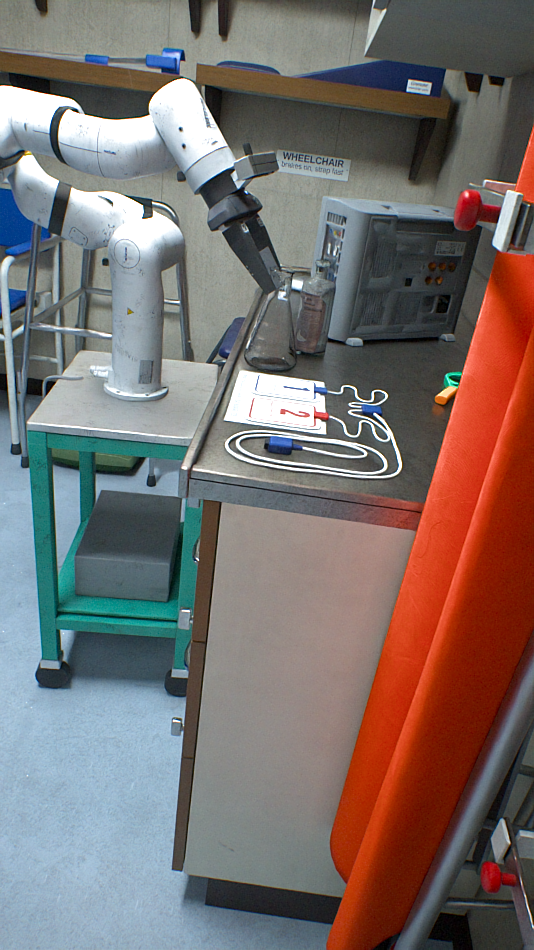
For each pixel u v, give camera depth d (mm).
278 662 779
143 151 876
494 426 534
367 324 1193
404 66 1875
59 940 978
